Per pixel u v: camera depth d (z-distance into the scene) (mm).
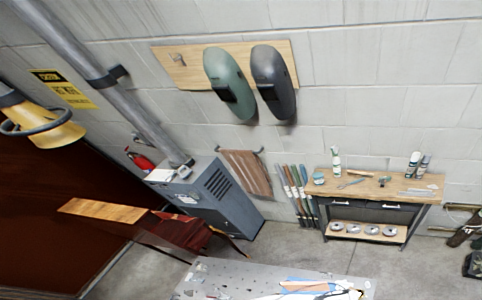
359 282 1104
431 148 1241
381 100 1036
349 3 748
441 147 1224
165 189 1563
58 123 872
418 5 726
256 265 1209
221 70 928
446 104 1004
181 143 1549
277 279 1153
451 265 2042
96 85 1018
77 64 941
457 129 1109
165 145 1359
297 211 2108
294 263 2198
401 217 1985
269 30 857
